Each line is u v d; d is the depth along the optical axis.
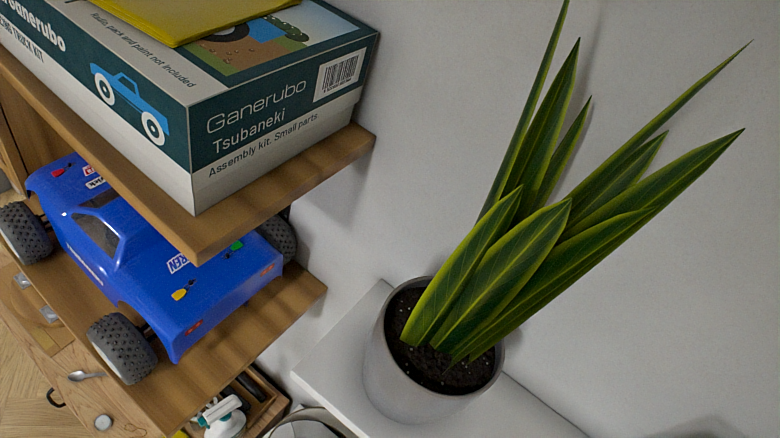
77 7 0.321
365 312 0.609
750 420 0.415
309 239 0.716
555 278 0.315
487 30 0.376
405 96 0.464
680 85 0.311
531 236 0.276
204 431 1.053
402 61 0.443
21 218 0.570
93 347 0.579
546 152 0.329
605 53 0.331
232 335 0.654
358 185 0.580
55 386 1.006
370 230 0.614
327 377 0.532
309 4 0.430
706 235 0.355
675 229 0.369
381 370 0.445
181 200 0.365
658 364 0.451
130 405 1.037
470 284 0.363
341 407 0.513
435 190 0.508
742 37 0.270
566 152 0.356
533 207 0.390
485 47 0.386
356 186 0.583
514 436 0.547
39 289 0.605
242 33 0.357
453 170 0.479
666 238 0.378
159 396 0.566
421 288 0.514
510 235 0.295
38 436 1.541
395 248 0.604
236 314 0.678
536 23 0.349
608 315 0.458
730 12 0.267
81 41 0.316
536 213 0.264
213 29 0.342
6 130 0.611
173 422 0.550
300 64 0.356
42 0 0.321
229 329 0.658
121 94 0.322
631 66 0.325
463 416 0.547
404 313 0.481
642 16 0.302
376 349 0.450
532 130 0.319
